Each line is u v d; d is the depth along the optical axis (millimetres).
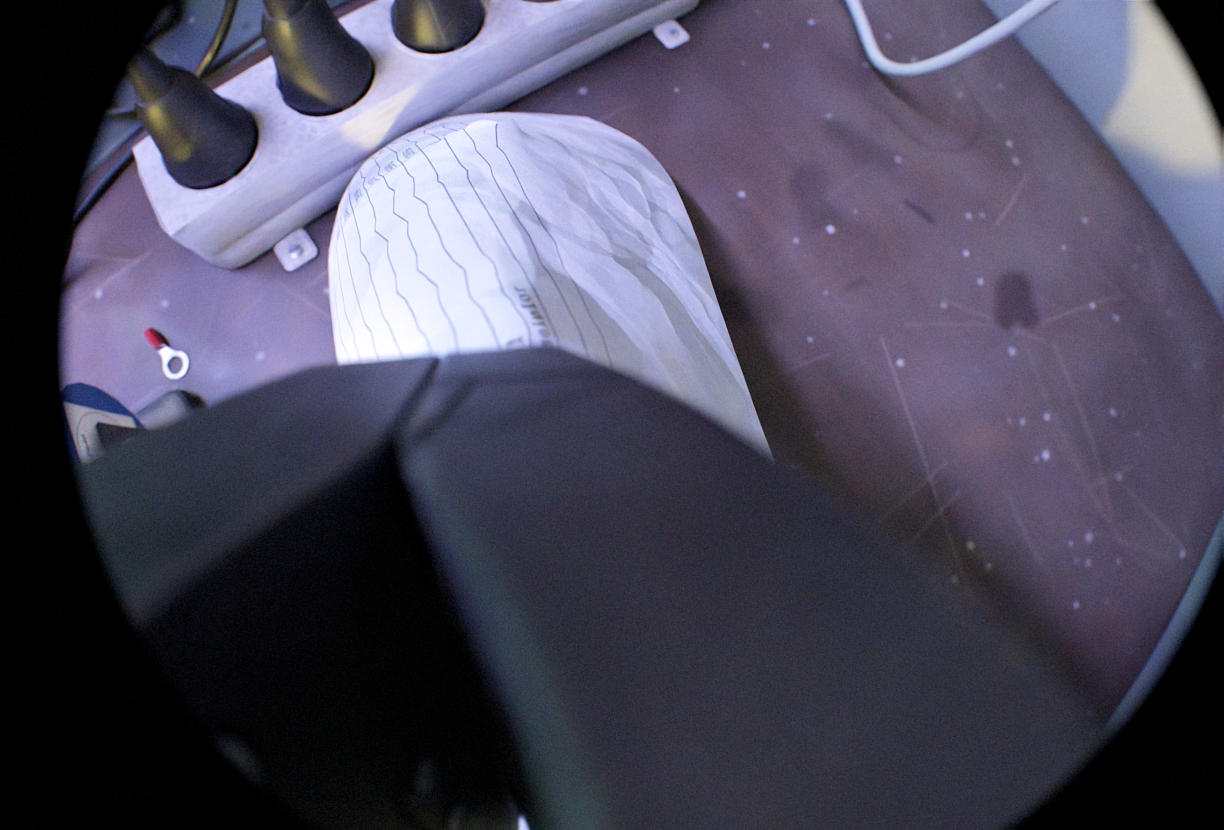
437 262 99
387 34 205
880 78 299
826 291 259
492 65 219
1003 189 297
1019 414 263
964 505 246
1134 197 321
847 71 295
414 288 97
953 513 244
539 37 223
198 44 230
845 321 257
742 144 270
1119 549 257
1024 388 267
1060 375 274
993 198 293
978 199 291
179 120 151
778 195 267
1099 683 237
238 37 234
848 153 281
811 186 272
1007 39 332
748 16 292
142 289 202
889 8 316
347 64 184
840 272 263
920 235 277
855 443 243
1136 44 274
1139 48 274
